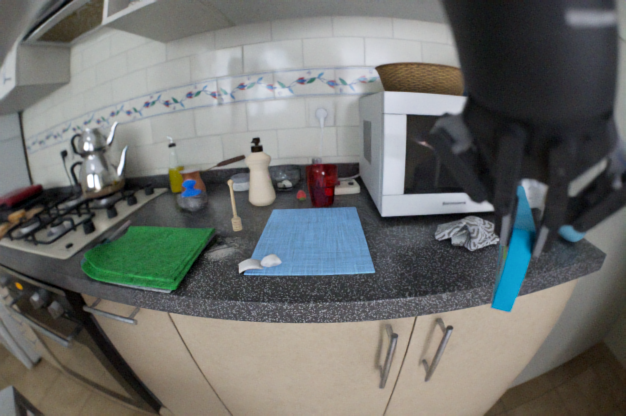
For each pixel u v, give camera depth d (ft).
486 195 0.467
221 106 2.652
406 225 1.675
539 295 1.216
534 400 2.099
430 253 1.329
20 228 1.516
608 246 1.400
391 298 1.027
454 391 1.615
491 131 0.346
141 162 2.889
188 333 1.338
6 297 1.546
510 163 0.339
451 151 0.439
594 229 1.330
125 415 2.191
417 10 1.958
